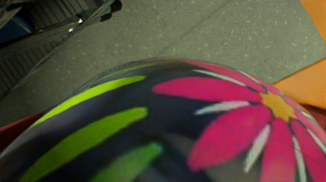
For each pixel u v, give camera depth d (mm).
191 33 1653
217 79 100
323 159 99
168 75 99
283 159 93
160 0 1670
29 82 1992
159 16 1686
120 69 112
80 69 1874
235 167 89
